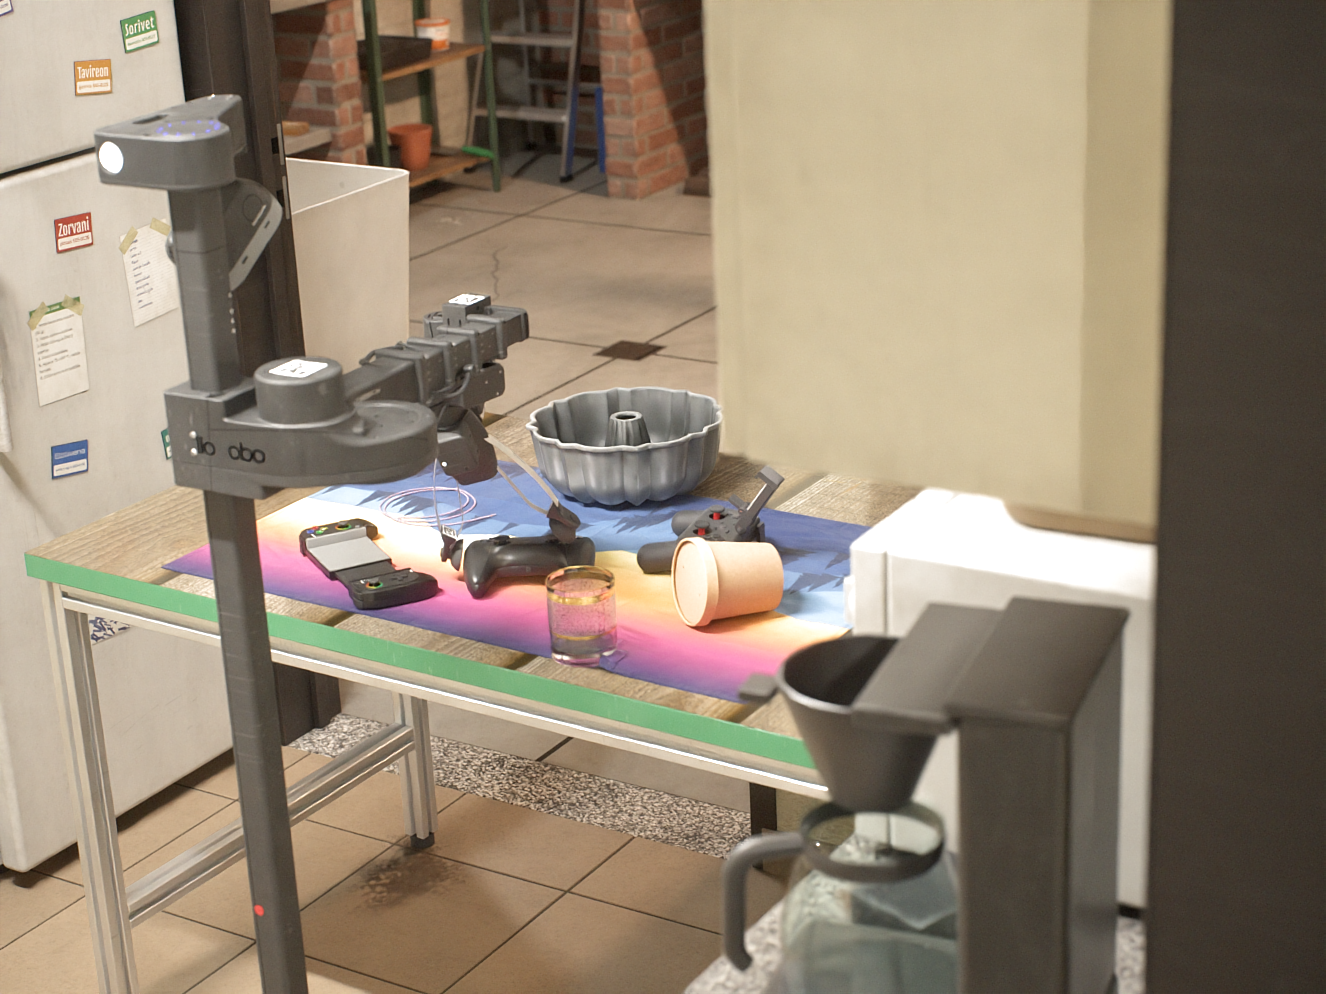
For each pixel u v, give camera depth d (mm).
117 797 3883
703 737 2546
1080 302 1304
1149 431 1307
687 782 4012
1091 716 1508
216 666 4045
